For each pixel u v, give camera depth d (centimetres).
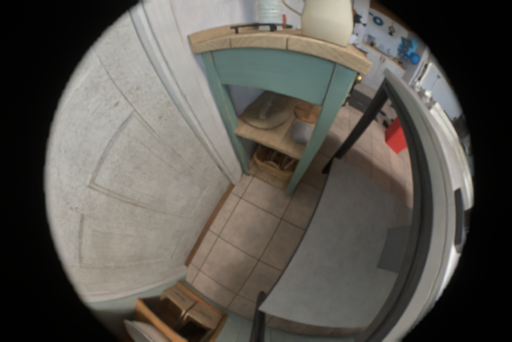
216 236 75.2
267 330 38.8
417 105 7.1
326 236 50.6
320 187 83.3
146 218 31.6
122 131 16.8
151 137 25.8
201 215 68.1
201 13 9.3
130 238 25.5
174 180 40.1
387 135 92.7
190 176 48.6
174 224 47.6
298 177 53.5
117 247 19.7
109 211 17.2
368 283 36.4
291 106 50.9
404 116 12.7
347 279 40.5
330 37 8.8
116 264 18.4
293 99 53.2
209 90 31.4
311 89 19.4
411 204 67.1
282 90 22.9
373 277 37.2
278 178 79.6
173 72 17.3
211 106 36.1
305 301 39.0
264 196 83.6
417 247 5.0
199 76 25.2
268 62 17.8
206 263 68.3
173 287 46.9
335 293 38.4
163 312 35.2
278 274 64.2
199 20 11.1
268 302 40.5
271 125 43.9
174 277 50.8
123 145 18.2
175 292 43.9
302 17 7.7
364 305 30.2
